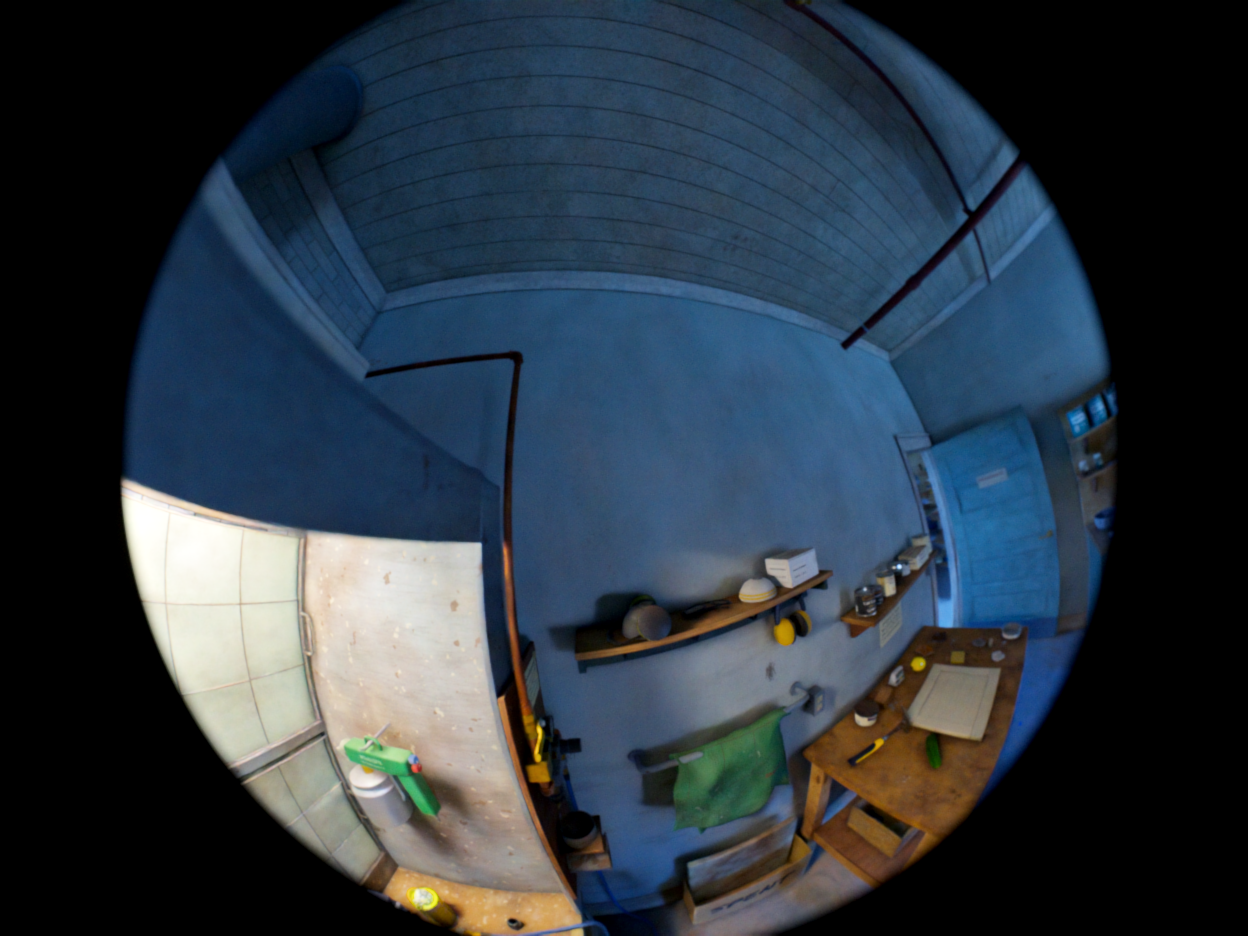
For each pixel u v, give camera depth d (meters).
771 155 0.479
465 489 0.309
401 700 0.245
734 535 0.719
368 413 0.135
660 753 0.423
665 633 0.434
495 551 0.396
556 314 0.955
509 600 0.334
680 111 0.375
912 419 1.384
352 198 0.342
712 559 0.679
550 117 0.373
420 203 0.514
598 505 0.687
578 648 0.435
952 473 1.081
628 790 0.354
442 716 0.256
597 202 0.713
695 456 0.801
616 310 1.024
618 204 0.730
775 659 0.575
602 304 1.027
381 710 0.218
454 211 0.602
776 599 0.514
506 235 0.774
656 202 0.729
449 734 0.242
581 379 0.841
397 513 0.164
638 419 0.817
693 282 1.140
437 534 0.225
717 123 0.402
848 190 0.508
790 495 0.813
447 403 0.720
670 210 0.764
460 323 0.863
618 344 0.938
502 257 0.867
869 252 0.780
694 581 0.646
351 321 0.659
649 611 0.466
